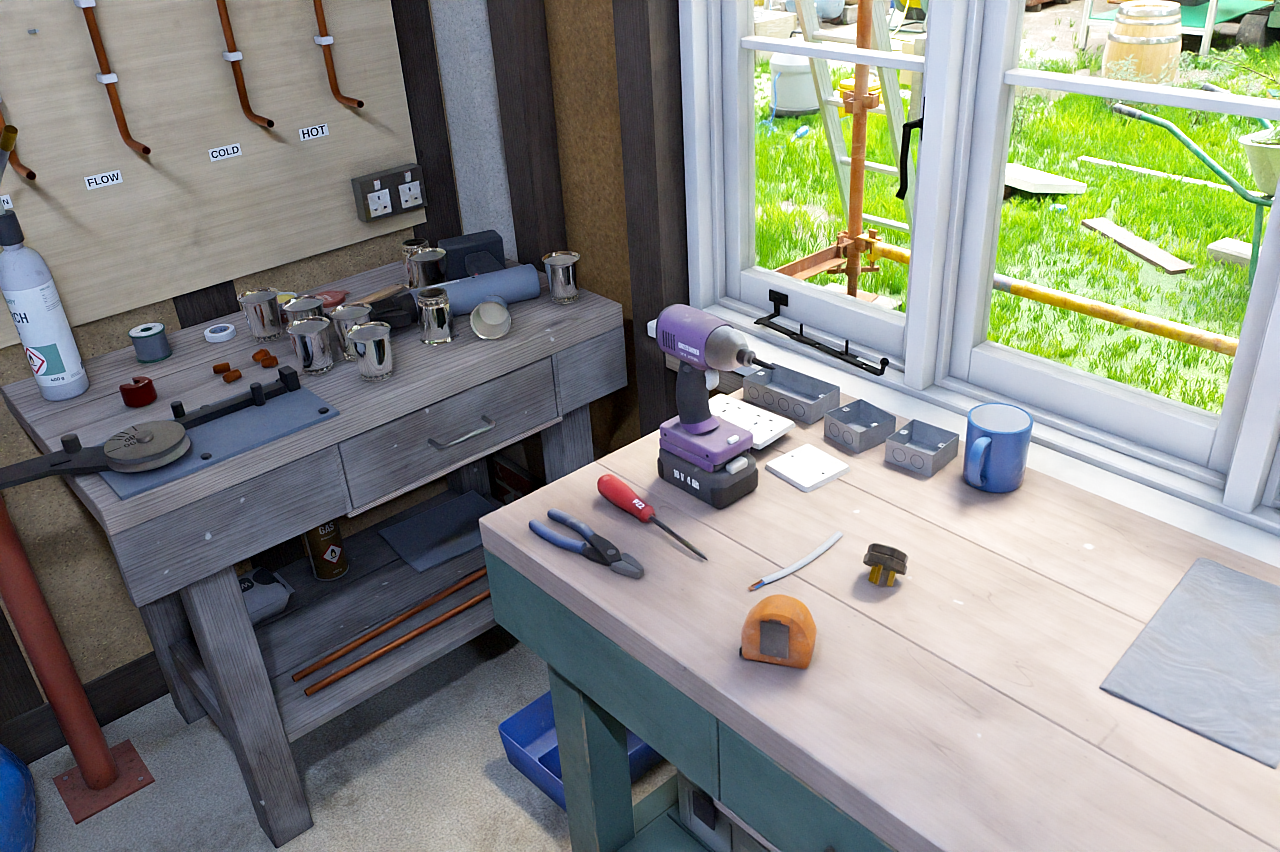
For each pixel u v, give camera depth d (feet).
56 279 6.063
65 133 5.842
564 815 6.411
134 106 6.030
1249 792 3.114
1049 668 3.604
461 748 6.929
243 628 5.624
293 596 7.211
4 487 4.956
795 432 5.079
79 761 6.631
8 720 6.818
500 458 8.793
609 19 6.213
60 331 5.677
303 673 6.474
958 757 3.288
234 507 5.256
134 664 7.271
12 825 6.004
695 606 3.991
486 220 7.633
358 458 5.649
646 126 5.941
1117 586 3.959
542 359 6.292
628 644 3.973
